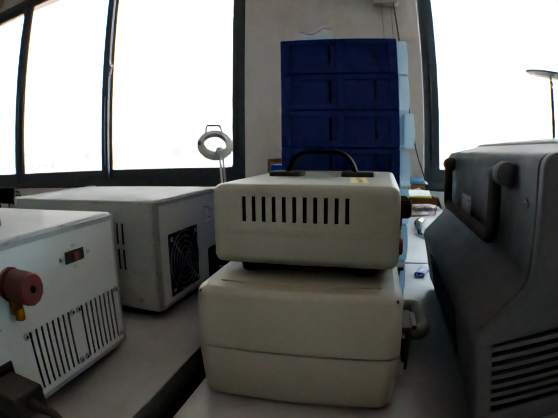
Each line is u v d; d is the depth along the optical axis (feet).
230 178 7.320
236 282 1.011
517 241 0.779
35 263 0.828
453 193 1.634
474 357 0.721
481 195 1.137
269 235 1.038
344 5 6.052
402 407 0.924
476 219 1.105
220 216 1.065
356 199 0.968
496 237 0.952
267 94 6.575
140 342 1.283
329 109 1.736
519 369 0.691
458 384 0.996
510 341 0.698
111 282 1.148
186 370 1.171
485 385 0.711
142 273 1.475
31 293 0.712
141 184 7.781
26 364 0.759
